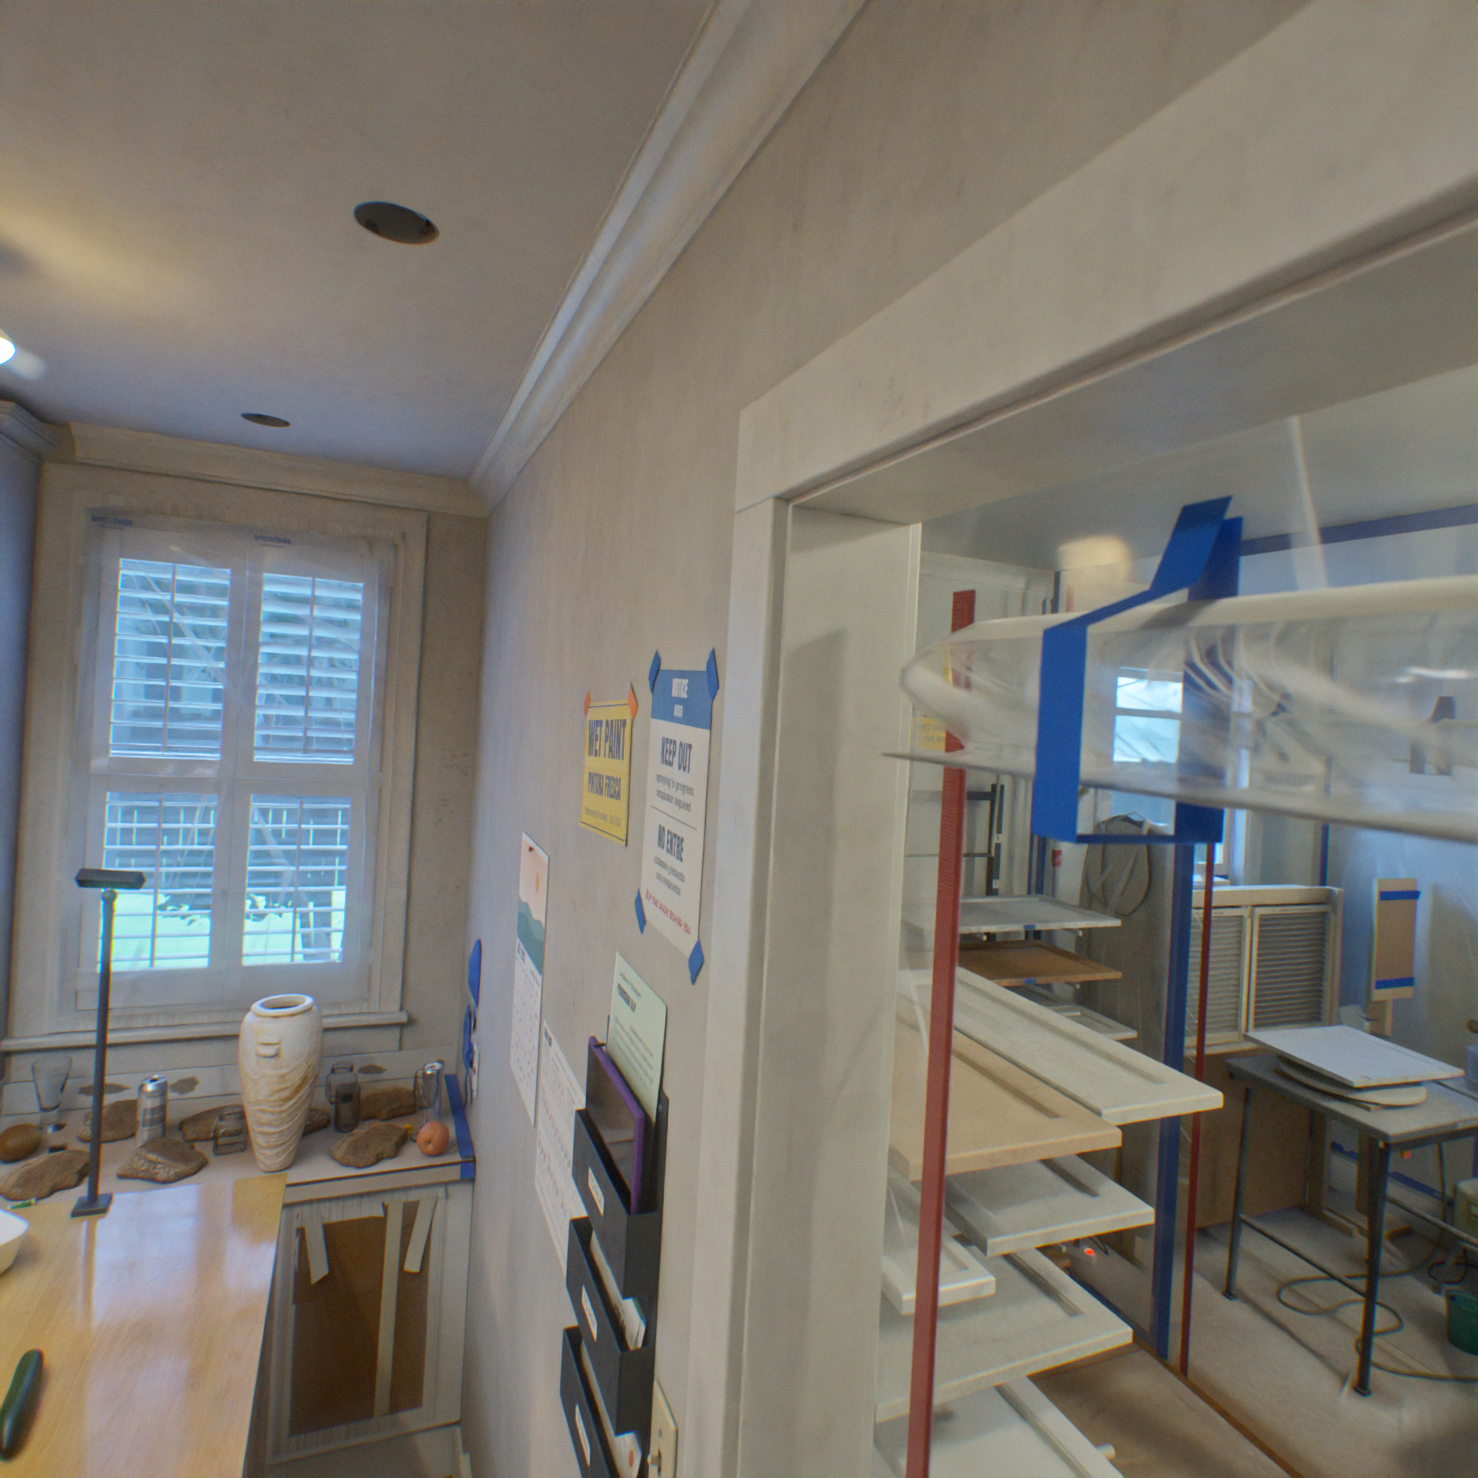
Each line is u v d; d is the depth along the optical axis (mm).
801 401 741
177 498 2615
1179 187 395
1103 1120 1168
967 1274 1124
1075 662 505
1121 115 453
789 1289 799
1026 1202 1315
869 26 704
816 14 757
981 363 520
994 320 511
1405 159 307
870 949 826
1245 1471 2640
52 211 1307
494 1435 1940
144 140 1114
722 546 943
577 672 1563
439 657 2915
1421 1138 3015
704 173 1005
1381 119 316
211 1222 1866
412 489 2847
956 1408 1388
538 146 1072
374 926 2838
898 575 830
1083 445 564
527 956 1850
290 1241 2264
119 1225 1835
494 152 1090
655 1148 1034
